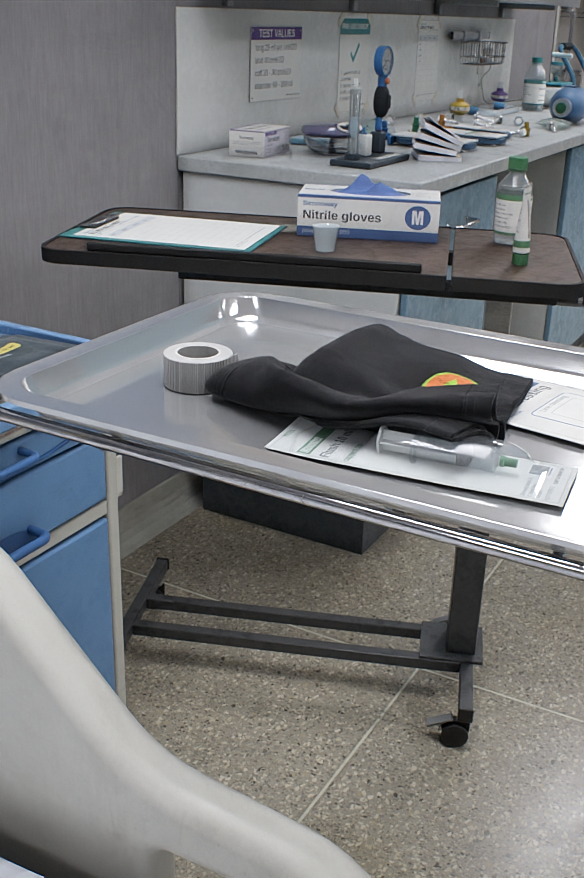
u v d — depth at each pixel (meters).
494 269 1.582
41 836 0.726
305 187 1.808
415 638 2.040
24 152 1.941
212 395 0.760
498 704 1.976
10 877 0.673
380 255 1.644
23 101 1.909
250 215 1.921
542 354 0.828
